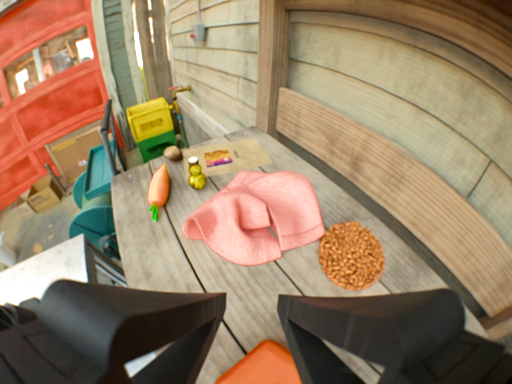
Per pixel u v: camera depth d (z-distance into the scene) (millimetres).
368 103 358
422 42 186
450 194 200
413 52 217
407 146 307
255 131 580
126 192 381
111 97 1522
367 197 451
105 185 596
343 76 387
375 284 229
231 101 901
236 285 248
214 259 279
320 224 311
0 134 826
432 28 129
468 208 167
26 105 974
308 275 256
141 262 264
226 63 792
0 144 863
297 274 259
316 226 313
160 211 347
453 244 198
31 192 1139
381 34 249
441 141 236
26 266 241
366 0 193
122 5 1028
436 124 236
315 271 261
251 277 258
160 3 1162
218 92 985
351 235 284
